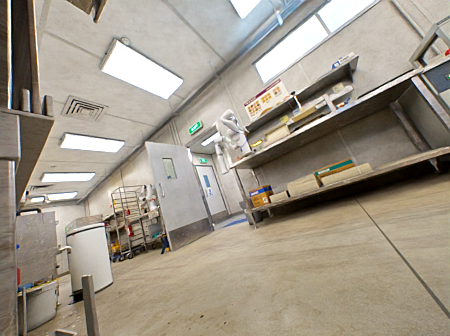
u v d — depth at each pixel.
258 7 2.469
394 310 0.400
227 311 0.624
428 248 0.579
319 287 0.576
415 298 0.411
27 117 0.105
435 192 1.115
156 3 2.039
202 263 1.382
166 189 3.037
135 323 0.777
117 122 3.765
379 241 0.741
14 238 0.083
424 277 0.464
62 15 1.867
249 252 1.235
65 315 1.282
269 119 2.714
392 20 1.963
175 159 3.499
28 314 1.226
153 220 4.627
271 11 2.586
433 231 0.671
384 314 0.399
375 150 2.029
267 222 2.255
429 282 0.443
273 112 2.523
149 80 2.920
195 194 3.505
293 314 0.497
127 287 1.459
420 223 0.772
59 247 1.407
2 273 0.076
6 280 0.076
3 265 0.077
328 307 0.478
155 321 0.733
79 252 1.717
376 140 2.025
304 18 2.511
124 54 2.384
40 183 5.173
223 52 2.983
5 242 0.080
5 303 0.074
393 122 1.944
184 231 2.950
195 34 2.533
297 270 0.740
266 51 2.856
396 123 1.929
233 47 2.955
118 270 2.684
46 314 1.290
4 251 0.079
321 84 2.214
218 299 0.731
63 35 2.032
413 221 0.816
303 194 1.790
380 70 2.015
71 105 2.968
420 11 1.837
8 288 0.076
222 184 6.348
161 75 2.906
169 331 0.626
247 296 0.675
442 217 0.756
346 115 1.745
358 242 0.799
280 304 0.560
